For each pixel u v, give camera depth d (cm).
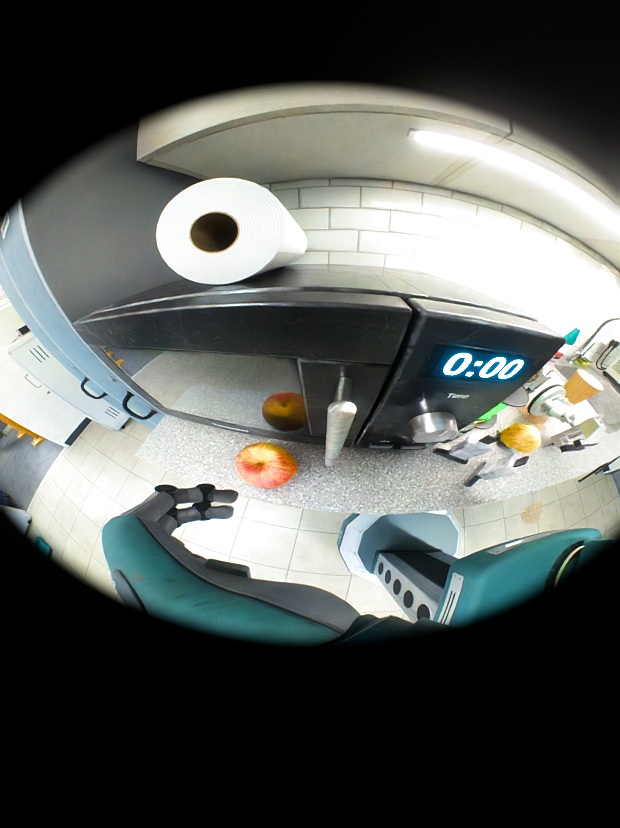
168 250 9.4
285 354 10.3
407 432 17.5
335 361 10.4
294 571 35.9
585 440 11.8
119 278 17.6
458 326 7.3
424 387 11.1
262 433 23.7
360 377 11.1
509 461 13.3
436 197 23.8
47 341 19.0
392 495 18.4
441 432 12.2
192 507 7.7
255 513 65.0
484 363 8.6
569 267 24.2
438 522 43.9
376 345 9.0
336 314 7.9
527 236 23.7
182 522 6.2
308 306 7.7
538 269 29.9
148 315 8.9
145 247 19.2
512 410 29.0
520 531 34.2
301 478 21.1
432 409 13.2
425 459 22.8
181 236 8.7
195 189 5.8
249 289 10.3
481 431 25.9
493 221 24.3
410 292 9.5
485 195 18.2
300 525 60.7
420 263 40.0
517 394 21.8
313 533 56.8
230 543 46.8
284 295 8.8
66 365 28.0
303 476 21.3
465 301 9.1
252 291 10.3
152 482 69.1
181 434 25.7
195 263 10.8
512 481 16.3
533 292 36.2
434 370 9.7
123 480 63.6
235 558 39.1
